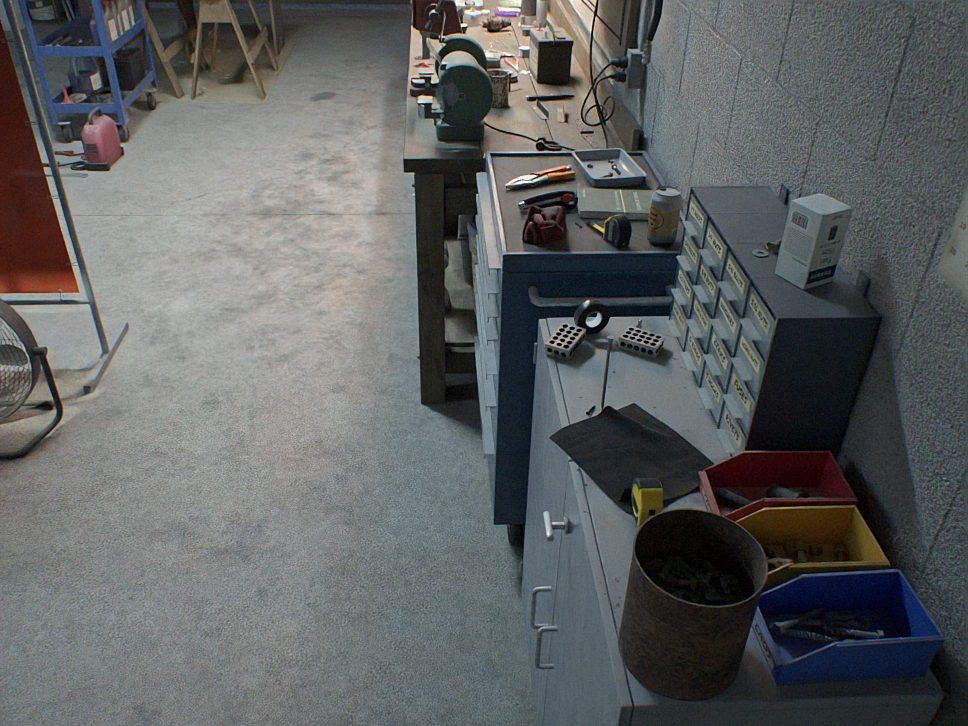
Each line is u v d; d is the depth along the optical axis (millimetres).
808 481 1321
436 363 2899
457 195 2583
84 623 2189
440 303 2766
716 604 1031
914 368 1120
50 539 2429
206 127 5362
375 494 2605
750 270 1305
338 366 3178
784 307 1212
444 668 2094
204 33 7374
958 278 1021
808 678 1032
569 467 1372
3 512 2515
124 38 5013
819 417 1293
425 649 2140
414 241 4066
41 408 2934
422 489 2628
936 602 1082
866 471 1251
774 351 1219
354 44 7155
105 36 4714
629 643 1033
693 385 1558
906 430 1143
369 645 2147
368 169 4822
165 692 2027
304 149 5069
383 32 7523
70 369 3131
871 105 1220
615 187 2172
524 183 2152
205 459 2727
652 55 2418
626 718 1024
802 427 1303
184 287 3655
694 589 1033
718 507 1286
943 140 1051
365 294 3633
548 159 2329
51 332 3339
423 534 2469
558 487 1501
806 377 1248
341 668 2089
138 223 4178
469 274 3253
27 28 4669
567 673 1432
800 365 1235
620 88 2834
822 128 1373
